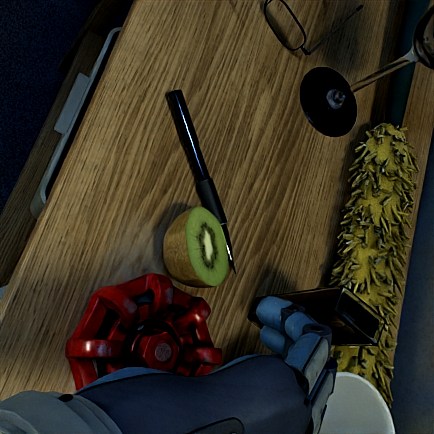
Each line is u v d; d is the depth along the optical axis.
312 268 0.510
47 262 0.393
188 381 0.198
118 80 0.448
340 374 0.362
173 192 0.454
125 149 0.440
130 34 0.462
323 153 0.544
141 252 0.430
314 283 0.508
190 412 0.190
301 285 0.500
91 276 0.407
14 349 0.372
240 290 0.468
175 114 0.459
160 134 0.458
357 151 0.543
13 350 0.372
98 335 0.401
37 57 1.272
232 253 0.471
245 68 0.516
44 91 1.265
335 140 0.556
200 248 0.411
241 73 0.512
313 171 0.534
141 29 0.468
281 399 0.207
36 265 0.389
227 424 0.194
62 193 0.408
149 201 0.441
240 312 0.463
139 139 0.448
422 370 0.532
